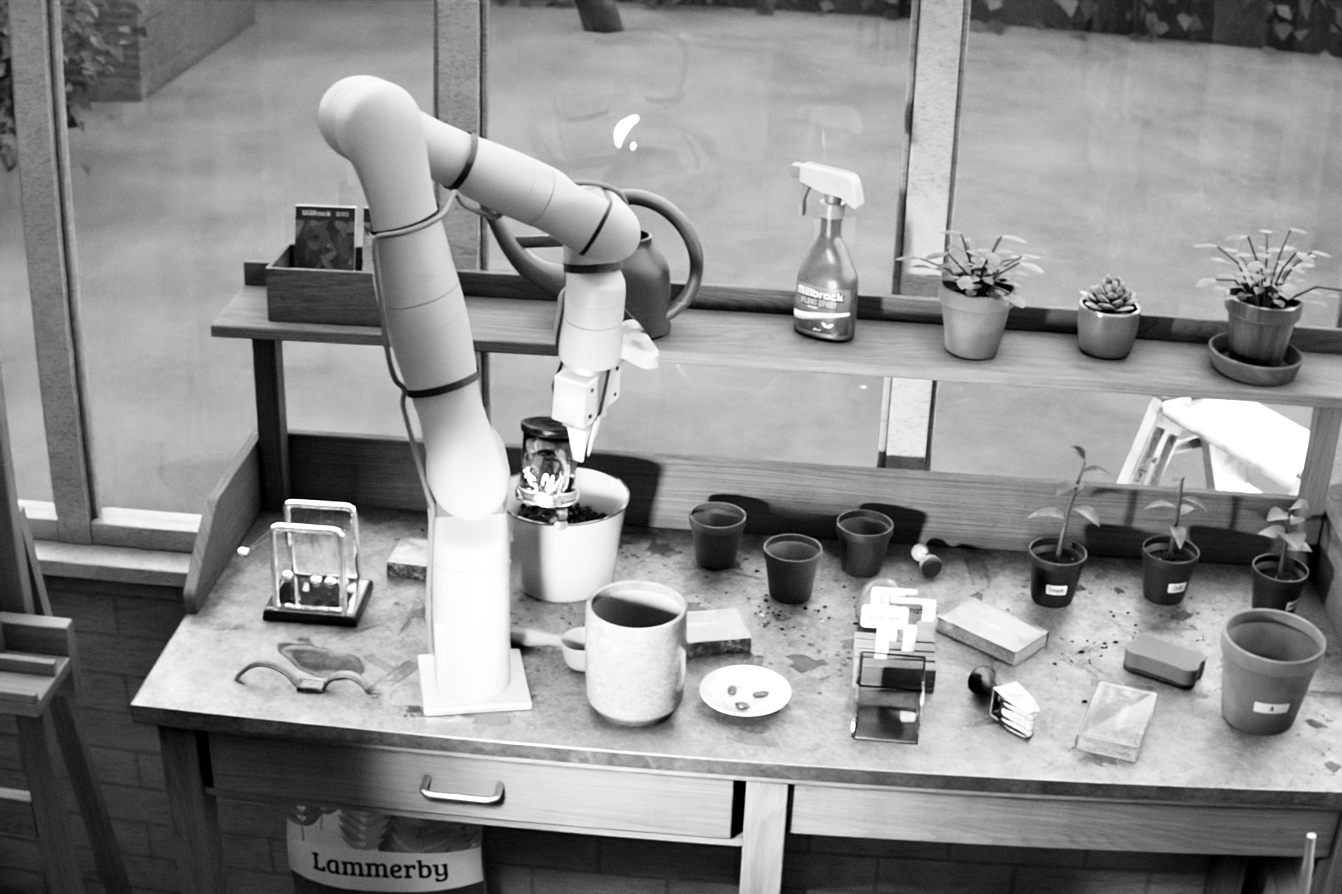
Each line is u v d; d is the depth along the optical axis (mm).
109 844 2790
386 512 2610
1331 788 2038
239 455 2511
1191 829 2119
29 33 2446
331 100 1870
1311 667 2088
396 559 2438
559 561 2357
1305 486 2443
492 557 2092
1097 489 2509
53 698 2599
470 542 2089
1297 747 2117
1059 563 2413
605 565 2395
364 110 1826
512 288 2467
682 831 2172
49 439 2719
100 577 2750
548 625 2341
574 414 2148
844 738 2126
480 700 2159
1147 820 2118
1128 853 2839
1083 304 2340
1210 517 2511
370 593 2387
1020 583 2478
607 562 2396
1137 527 2528
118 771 2952
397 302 1929
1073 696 2219
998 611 2361
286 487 2592
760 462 2544
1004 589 2461
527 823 2195
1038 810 2124
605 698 2112
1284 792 2038
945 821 2141
